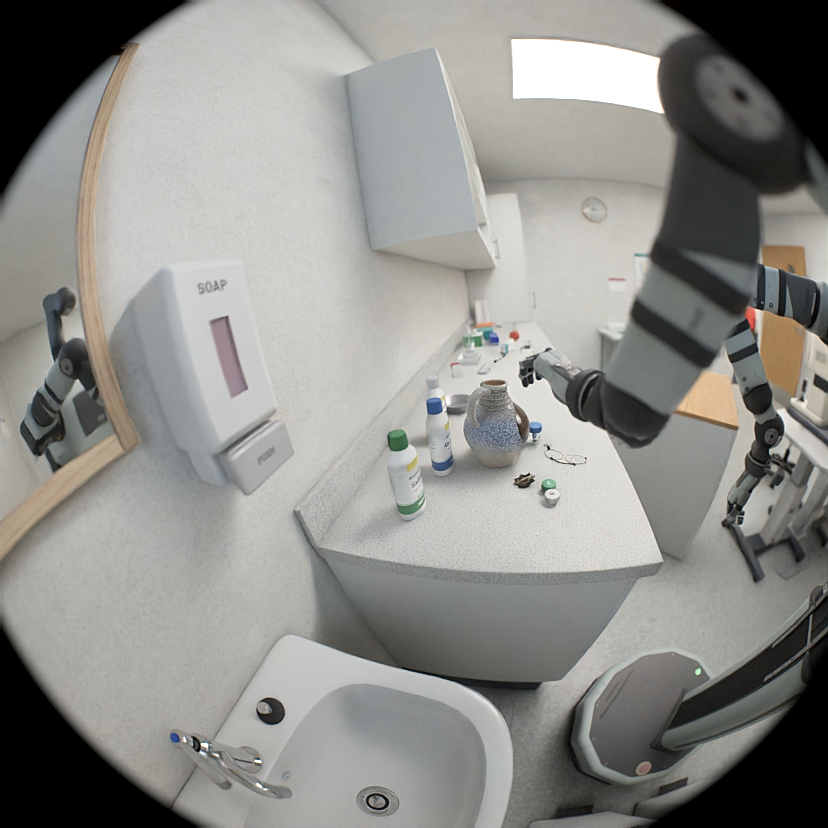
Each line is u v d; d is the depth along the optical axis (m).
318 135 0.444
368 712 0.297
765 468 0.255
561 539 0.411
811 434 0.453
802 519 0.558
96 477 0.152
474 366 1.386
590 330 2.922
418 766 0.207
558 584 0.367
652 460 1.049
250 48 0.158
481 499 0.543
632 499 0.442
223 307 0.232
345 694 0.281
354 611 0.589
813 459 0.368
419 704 0.278
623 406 0.184
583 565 0.353
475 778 0.162
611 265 2.537
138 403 0.209
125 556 0.165
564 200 2.380
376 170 0.629
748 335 0.249
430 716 0.280
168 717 0.107
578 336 2.994
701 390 0.993
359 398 0.689
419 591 0.478
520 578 0.378
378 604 0.548
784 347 1.556
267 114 0.290
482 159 1.924
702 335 0.104
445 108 0.499
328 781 0.164
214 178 0.250
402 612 0.539
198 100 0.153
